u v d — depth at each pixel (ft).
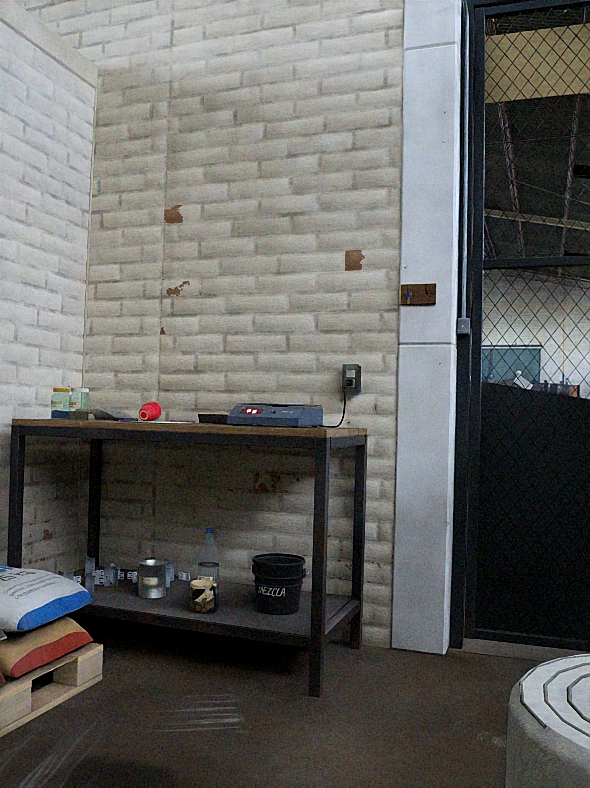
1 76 9.029
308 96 9.786
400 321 9.199
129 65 10.826
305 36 9.815
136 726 6.612
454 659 8.748
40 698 6.994
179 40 10.517
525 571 9.048
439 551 8.923
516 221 56.138
